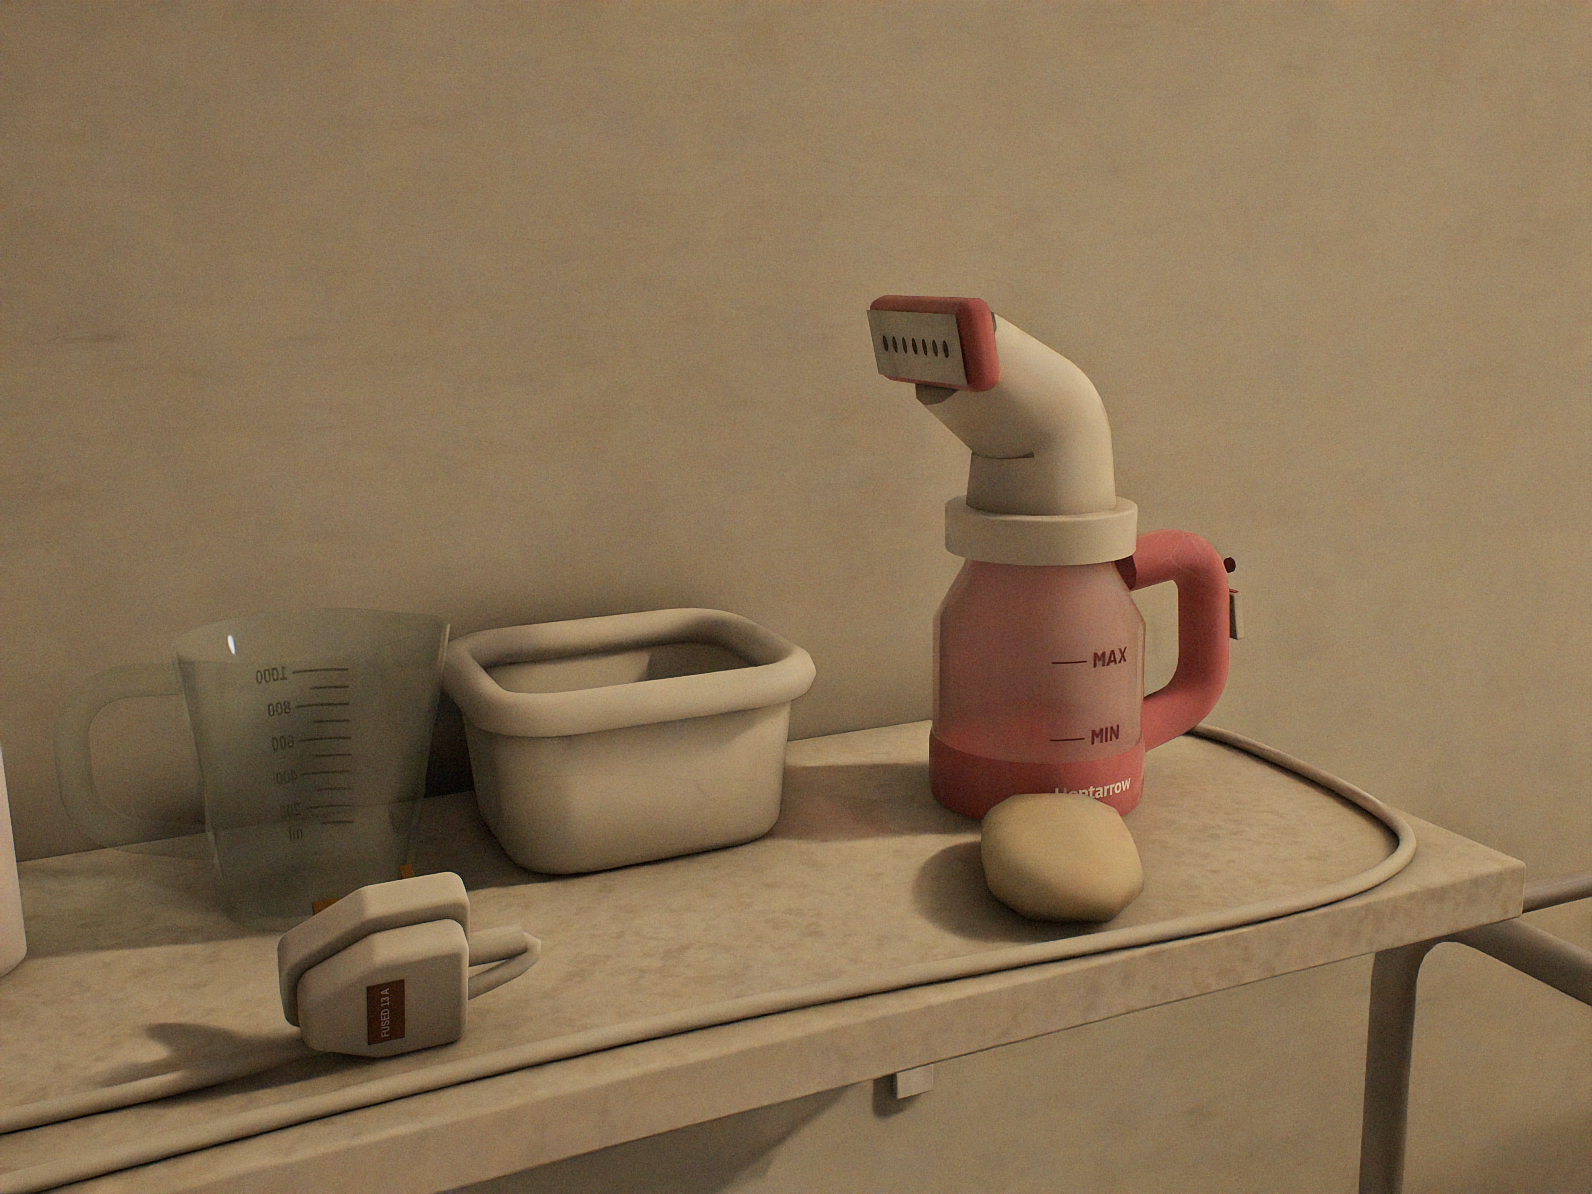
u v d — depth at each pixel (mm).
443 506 616
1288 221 763
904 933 500
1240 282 759
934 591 720
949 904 521
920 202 678
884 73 659
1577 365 866
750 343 657
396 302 593
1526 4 799
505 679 618
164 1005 461
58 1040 442
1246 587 798
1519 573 879
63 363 550
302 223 574
